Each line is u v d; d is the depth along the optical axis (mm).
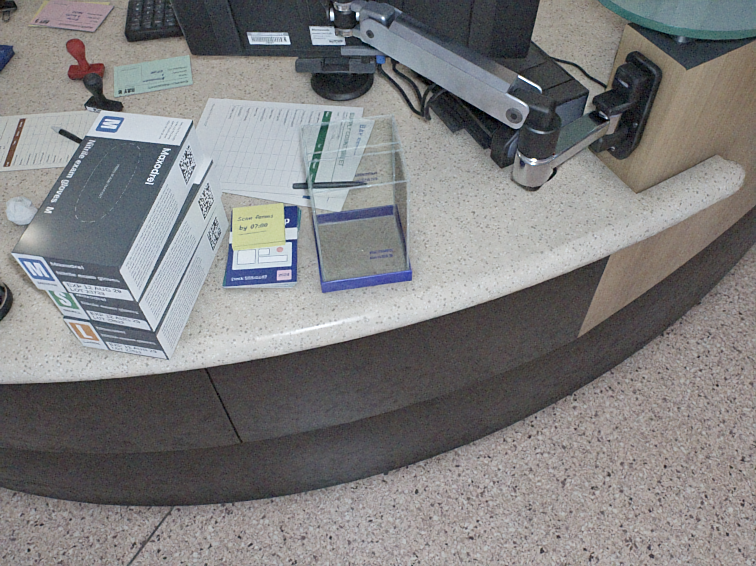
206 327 913
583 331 1366
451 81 851
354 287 941
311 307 927
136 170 806
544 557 1444
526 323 1212
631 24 912
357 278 925
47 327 922
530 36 1004
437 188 1053
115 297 774
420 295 935
